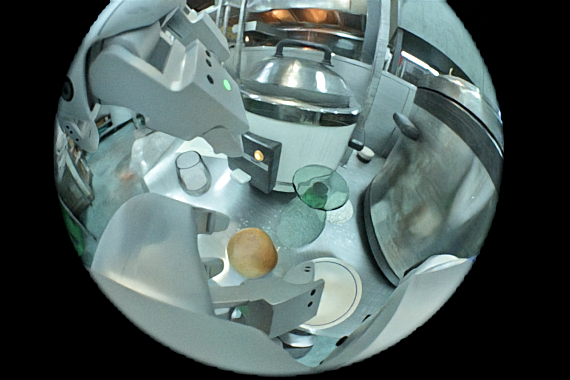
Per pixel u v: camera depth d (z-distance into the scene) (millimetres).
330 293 132
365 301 123
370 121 538
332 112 204
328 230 275
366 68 439
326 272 156
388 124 491
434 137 118
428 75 120
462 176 59
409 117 210
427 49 260
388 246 169
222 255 206
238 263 157
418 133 153
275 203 325
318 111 199
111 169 1005
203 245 213
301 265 75
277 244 243
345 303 99
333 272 152
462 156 61
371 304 112
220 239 233
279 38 996
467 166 51
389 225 185
